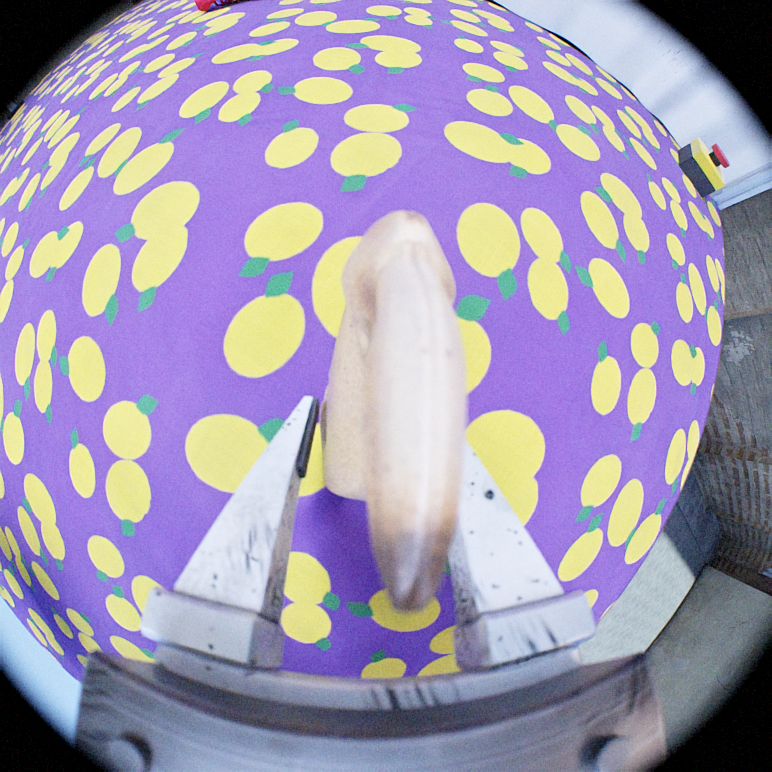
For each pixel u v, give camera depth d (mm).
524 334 152
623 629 1054
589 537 161
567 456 157
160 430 135
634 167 166
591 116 162
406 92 144
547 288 154
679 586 1123
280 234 139
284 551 63
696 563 1142
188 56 121
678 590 1126
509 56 153
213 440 138
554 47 160
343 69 139
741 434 619
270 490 69
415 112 145
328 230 142
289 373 141
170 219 132
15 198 101
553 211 154
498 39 152
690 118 127
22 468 118
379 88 142
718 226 190
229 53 127
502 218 151
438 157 147
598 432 159
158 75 119
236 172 135
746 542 855
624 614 1042
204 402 137
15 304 114
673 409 169
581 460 158
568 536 159
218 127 132
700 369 175
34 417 121
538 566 51
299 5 129
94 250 126
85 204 121
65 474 126
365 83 141
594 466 160
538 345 153
